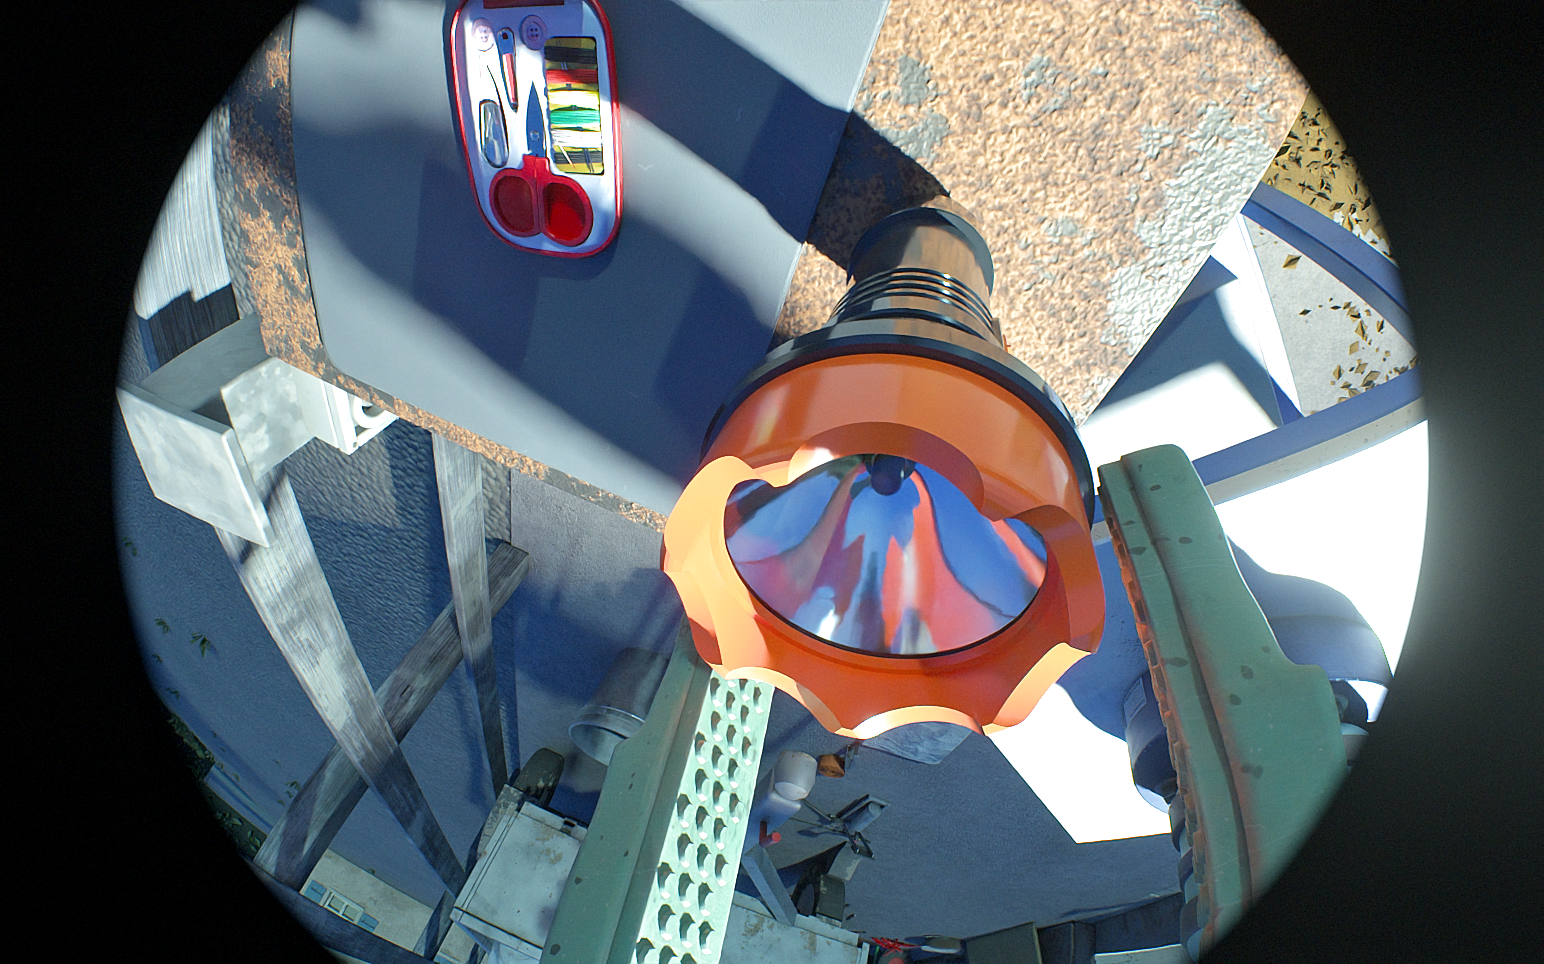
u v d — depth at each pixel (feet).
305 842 3.036
